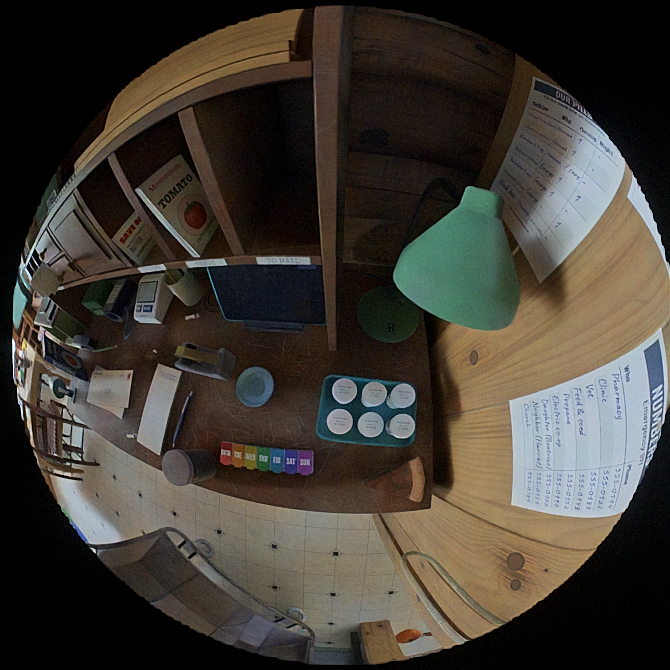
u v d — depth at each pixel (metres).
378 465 0.360
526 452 0.170
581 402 0.113
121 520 0.597
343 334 0.476
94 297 0.400
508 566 0.108
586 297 0.117
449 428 0.379
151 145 0.108
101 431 0.320
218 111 0.094
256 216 0.225
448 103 0.176
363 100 0.193
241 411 0.394
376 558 0.751
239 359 0.442
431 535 0.326
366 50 0.112
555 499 0.103
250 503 0.869
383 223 0.437
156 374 0.405
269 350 0.454
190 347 0.393
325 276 0.240
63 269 0.171
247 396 0.400
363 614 0.532
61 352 0.287
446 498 0.323
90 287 0.420
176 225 0.175
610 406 0.078
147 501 0.751
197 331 0.468
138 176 0.113
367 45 0.102
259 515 0.843
